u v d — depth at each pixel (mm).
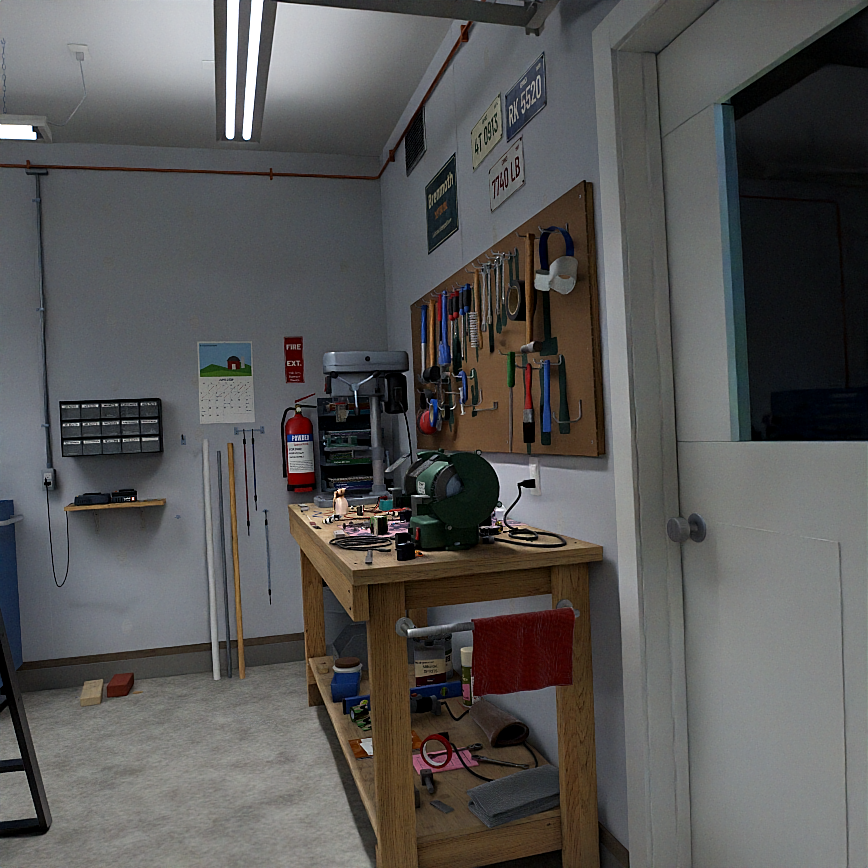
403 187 3710
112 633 3821
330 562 2064
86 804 2500
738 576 1532
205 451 3913
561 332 2014
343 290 4155
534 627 1718
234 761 2808
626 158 1714
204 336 3957
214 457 3965
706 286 1597
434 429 3158
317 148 4053
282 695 3521
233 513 3905
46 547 3742
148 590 3870
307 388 4098
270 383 4044
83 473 3793
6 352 3702
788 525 1392
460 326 2874
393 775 1761
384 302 4215
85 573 3790
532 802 1915
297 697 3486
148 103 3395
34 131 2756
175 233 3922
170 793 2564
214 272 3973
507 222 2414
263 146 3981
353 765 2233
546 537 2043
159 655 3869
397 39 2953
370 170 4201
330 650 3730
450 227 2992
